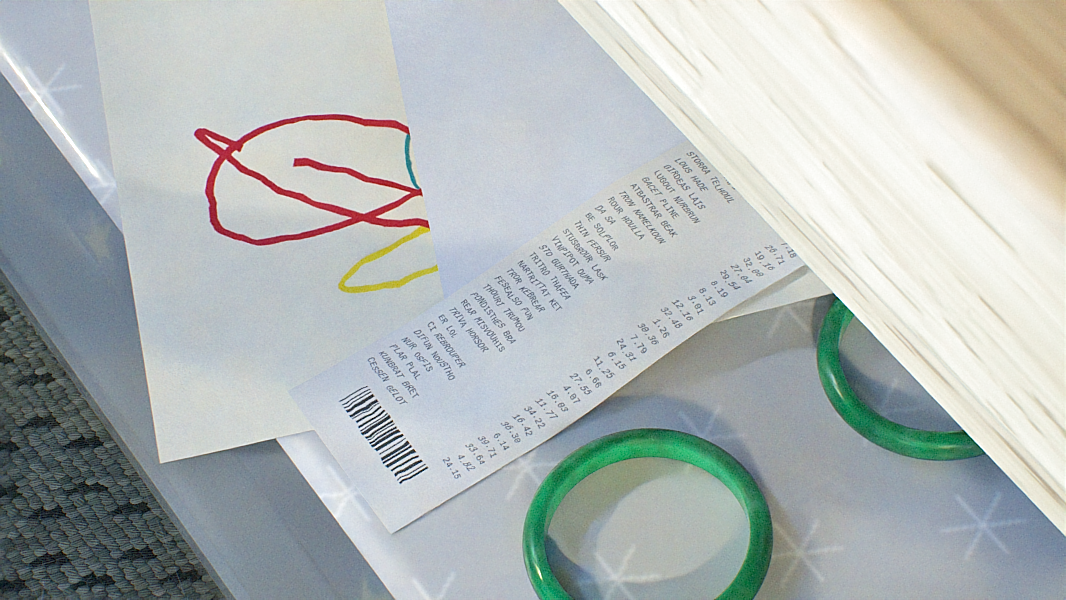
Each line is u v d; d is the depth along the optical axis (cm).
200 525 107.9
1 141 118.3
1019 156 20.2
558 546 88.2
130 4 100.8
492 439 90.3
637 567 87.6
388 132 96.7
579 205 93.7
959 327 21.6
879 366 90.6
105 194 96.7
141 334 93.4
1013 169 20.1
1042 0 20.8
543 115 95.9
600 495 89.0
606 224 93.0
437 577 88.0
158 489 108.9
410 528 89.0
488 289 92.8
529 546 87.2
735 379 90.8
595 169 94.3
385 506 89.4
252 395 91.9
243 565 106.9
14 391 111.8
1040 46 20.6
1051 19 20.7
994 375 21.5
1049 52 20.6
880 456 88.9
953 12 20.8
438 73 97.7
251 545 107.3
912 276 21.9
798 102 22.0
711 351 91.4
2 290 114.3
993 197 20.2
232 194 96.0
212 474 109.0
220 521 107.9
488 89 97.0
